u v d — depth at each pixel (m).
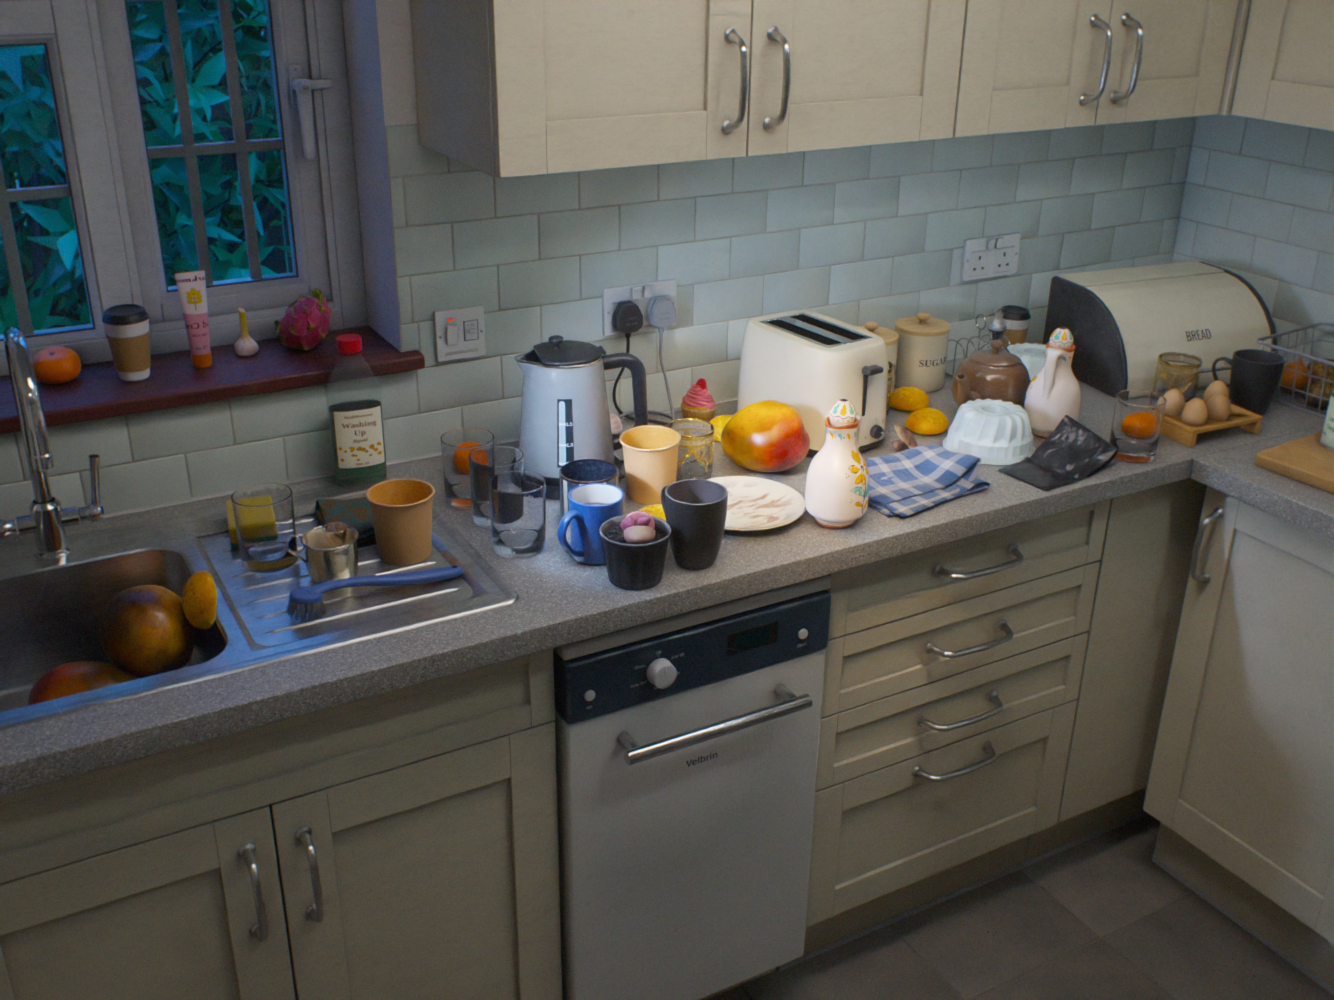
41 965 1.605
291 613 1.726
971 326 2.761
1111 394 2.559
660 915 2.076
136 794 1.584
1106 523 2.296
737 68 1.906
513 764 1.842
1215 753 2.427
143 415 1.989
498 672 1.781
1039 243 2.770
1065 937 2.493
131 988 1.679
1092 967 2.423
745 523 2.004
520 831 1.893
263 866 1.700
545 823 1.911
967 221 2.650
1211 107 2.415
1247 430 2.399
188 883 1.664
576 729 1.851
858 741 2.196
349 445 2.090
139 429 1.993
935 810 2.368
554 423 2.059
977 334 2.778
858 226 2.520
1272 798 2.333
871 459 2.171
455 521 2.014
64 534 1.887
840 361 2.186
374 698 1.690
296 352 2.151
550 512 2.047
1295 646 2.230
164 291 2.123
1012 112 2.188
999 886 2.620
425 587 1.827
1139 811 2.815
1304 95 2.291
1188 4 2.304
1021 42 2.153
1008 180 2.664
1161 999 2.353
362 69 2.052
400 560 1.883
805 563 1.917
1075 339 2.637
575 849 1.934
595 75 1.811
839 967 2.416
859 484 1.962
